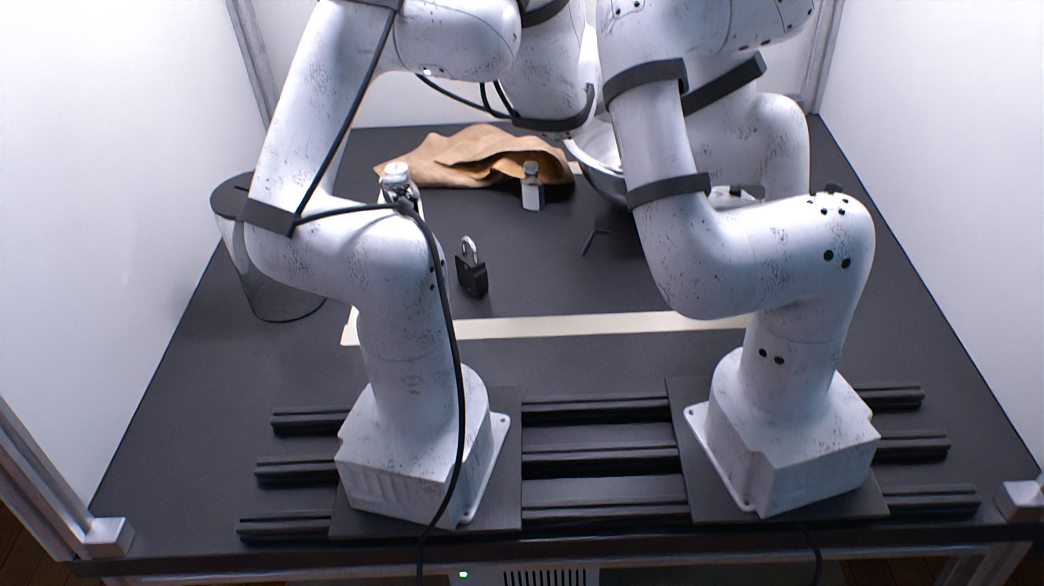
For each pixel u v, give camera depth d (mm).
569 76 732
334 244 572
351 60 629
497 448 757
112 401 812
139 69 897
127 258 853
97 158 804
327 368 894
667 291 565
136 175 880
